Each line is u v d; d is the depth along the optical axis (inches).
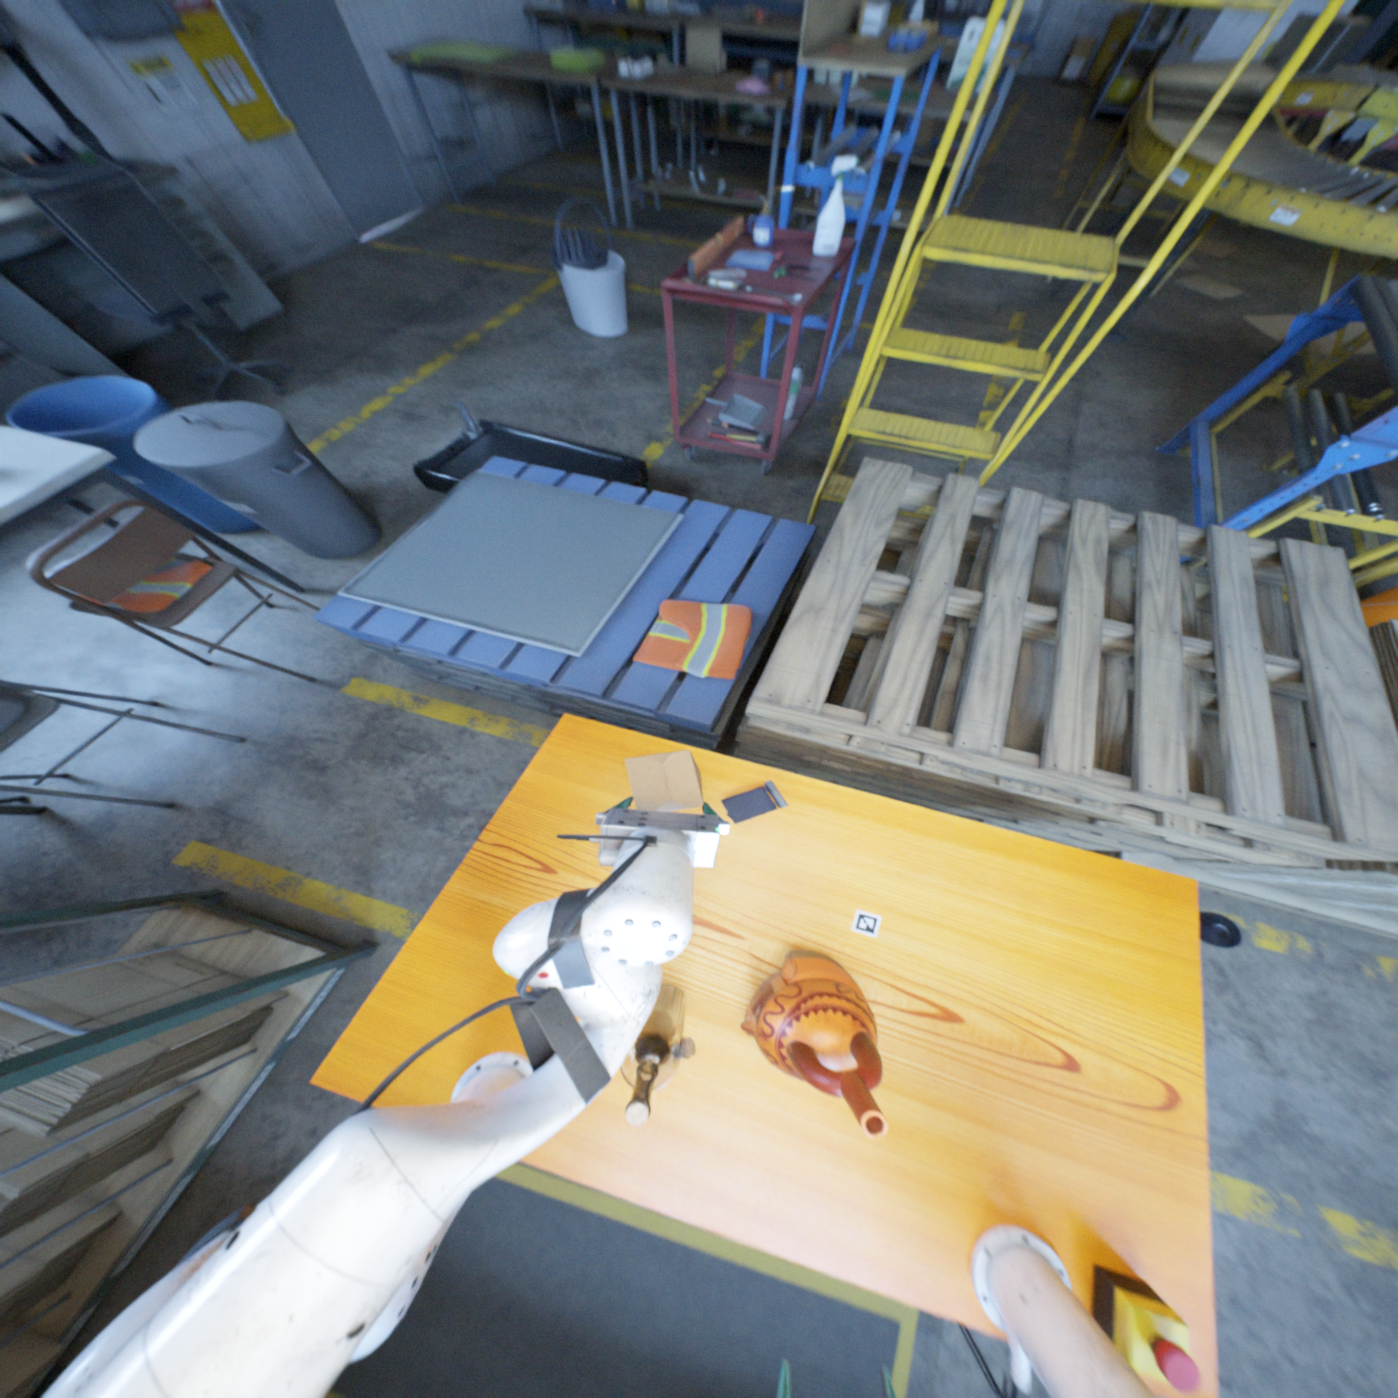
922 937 28.69
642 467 85.44
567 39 168.33
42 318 82.77
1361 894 45.43
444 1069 25.00
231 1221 13.75
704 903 29.24
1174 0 42.68
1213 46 170.20
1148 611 37.16
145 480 67.95
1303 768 36.28
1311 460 72.87
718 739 52.13
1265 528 72.36
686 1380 38.23
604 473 84.10
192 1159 40.36
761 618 49.14
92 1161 35.37
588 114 175.68
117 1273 37.86
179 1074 38.05
